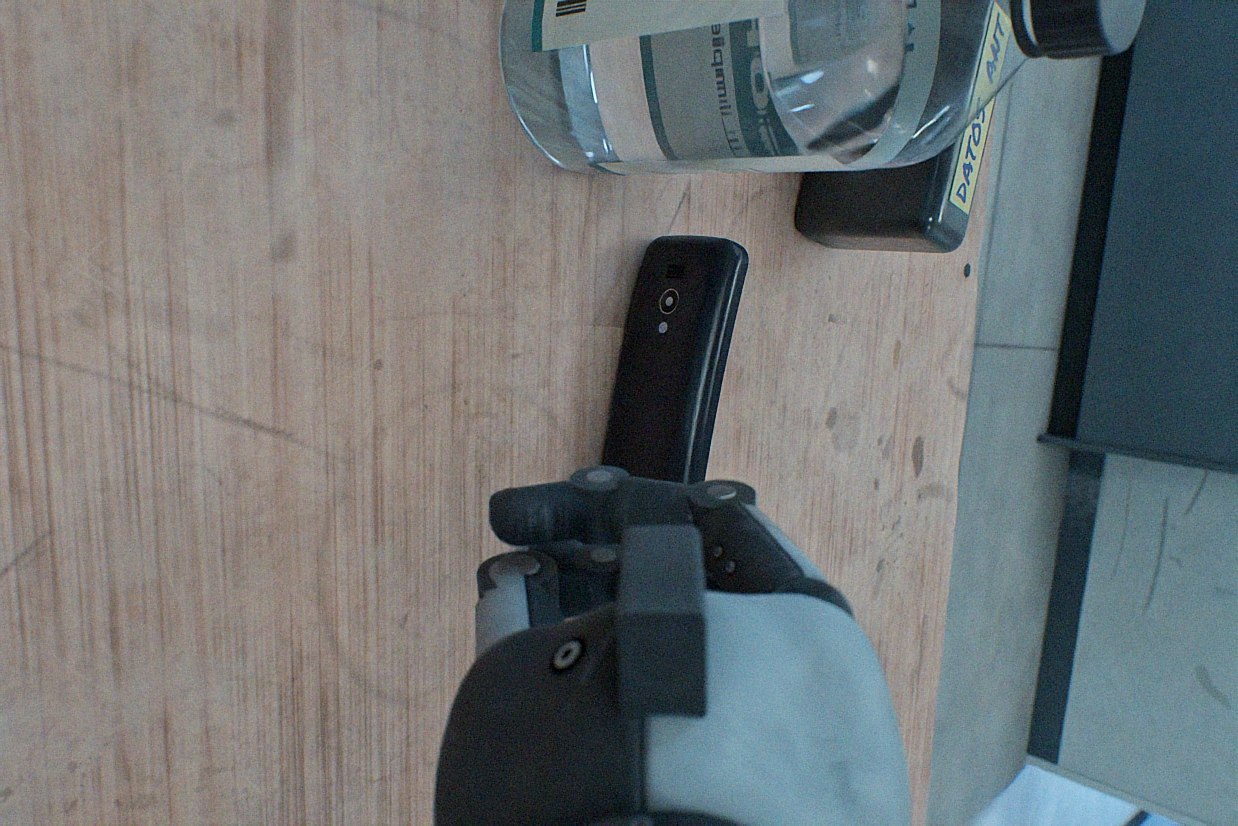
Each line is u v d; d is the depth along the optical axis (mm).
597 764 166
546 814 166
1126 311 2695
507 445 393
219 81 294
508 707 187
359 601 356
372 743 370
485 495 389
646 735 166
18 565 276
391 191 340
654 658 164
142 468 296
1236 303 2515
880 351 581
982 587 2752
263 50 302
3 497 271
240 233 305
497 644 204
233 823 335
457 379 371
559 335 403
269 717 338
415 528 368
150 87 281
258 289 312
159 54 281
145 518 298
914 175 454
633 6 309
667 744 164
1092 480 3017
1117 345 2714
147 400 294
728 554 231
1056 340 2849
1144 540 2922
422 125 344
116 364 286
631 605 163
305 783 352
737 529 234
